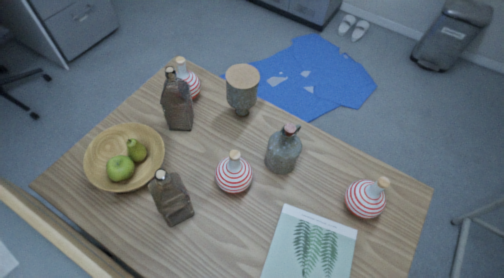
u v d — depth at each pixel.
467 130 1.948
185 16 2.443
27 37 2.023
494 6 1.996
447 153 1.844
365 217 0.794
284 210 0.840
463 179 1.751
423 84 2.154
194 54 2.208
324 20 2.280
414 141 1.881
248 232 0.808
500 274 1.476
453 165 1.799
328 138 0.985
